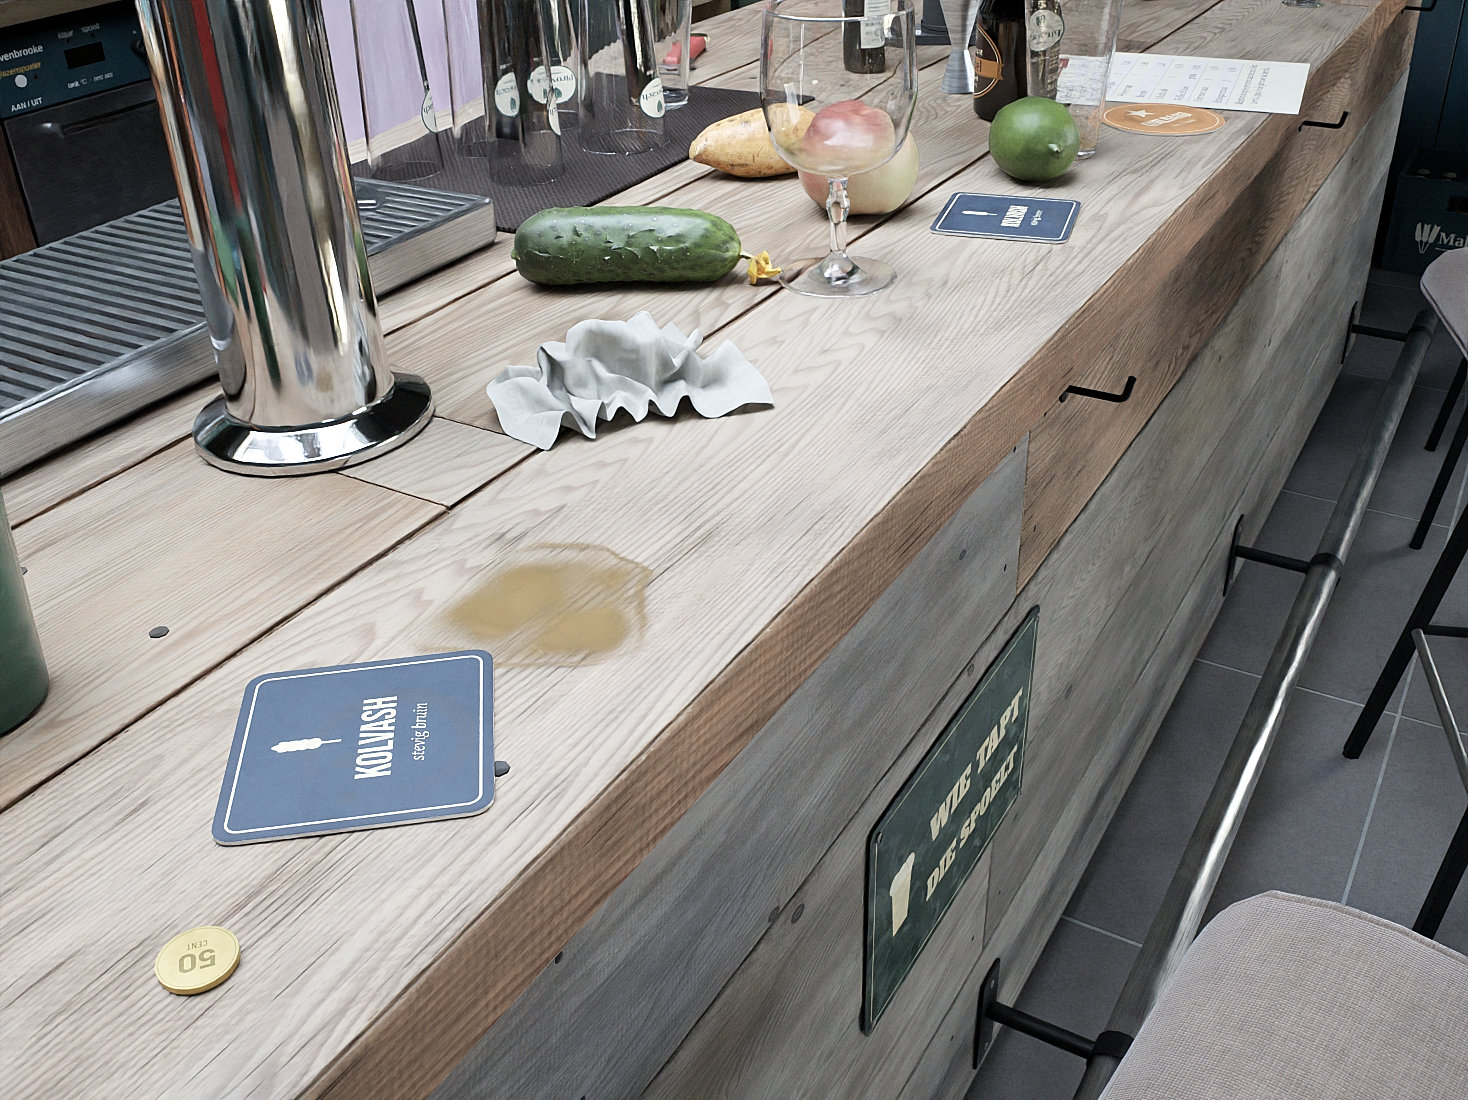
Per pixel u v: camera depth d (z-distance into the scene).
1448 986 0.633
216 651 0.531
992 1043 1.479
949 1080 1.239
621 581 0.561
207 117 0.583
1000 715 1.050
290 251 0.619
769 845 0.725
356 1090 0.376
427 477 0.648
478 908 0.411
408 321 0.821
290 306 0.630
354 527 0.610
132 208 2.746
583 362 0.697
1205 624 1.911
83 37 2.556
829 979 0.866
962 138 1.125
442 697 0.497
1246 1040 0.622
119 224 0.903
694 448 0.663
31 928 0.408
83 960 0.397
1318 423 2.725
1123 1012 1.250
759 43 1.482
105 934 0.405
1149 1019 0.675
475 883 0.420
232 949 0.395
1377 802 1.785
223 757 0.475
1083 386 1.042
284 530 0.610
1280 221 1.645
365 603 0.557
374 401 0.680
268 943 0.401
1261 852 1.717
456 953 0.402
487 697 0.496
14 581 0.480
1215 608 1.958
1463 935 1.583
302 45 0.588
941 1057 1.188
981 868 1.142
